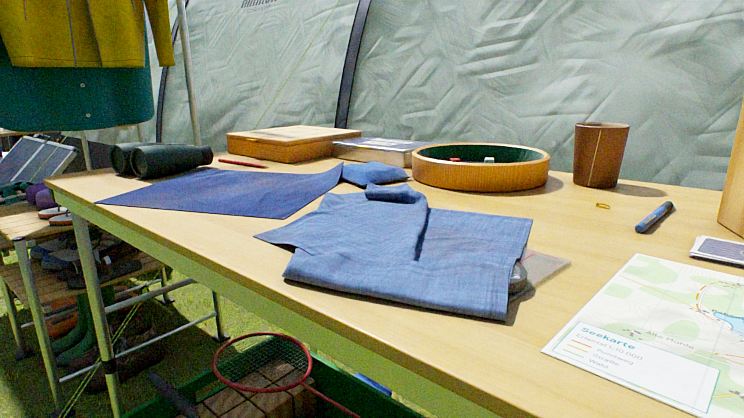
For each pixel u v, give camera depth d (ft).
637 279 1.172
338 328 1.004
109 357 2.844
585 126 2.097
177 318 5.443
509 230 1.559
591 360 0.840
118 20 3.743
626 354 0.857
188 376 4.371
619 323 0.965
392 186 2.201
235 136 3.201
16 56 3.250
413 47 4.485
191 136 7.361
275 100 5.935
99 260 4.236
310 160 2.977
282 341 3.725
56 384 3.769
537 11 3.763
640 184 2.211
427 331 0.951
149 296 2.987
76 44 3.733
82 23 3.730
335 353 1.076
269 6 6.312
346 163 2.856
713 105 2.952
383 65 4.699
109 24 3.743
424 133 4.351
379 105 4.701
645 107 3.197
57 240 4.584
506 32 3.909
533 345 0.897
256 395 3.325
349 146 2.937
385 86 4.663
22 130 3.679
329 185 2.244
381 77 4.704
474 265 1.143
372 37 4.835
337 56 5.155
